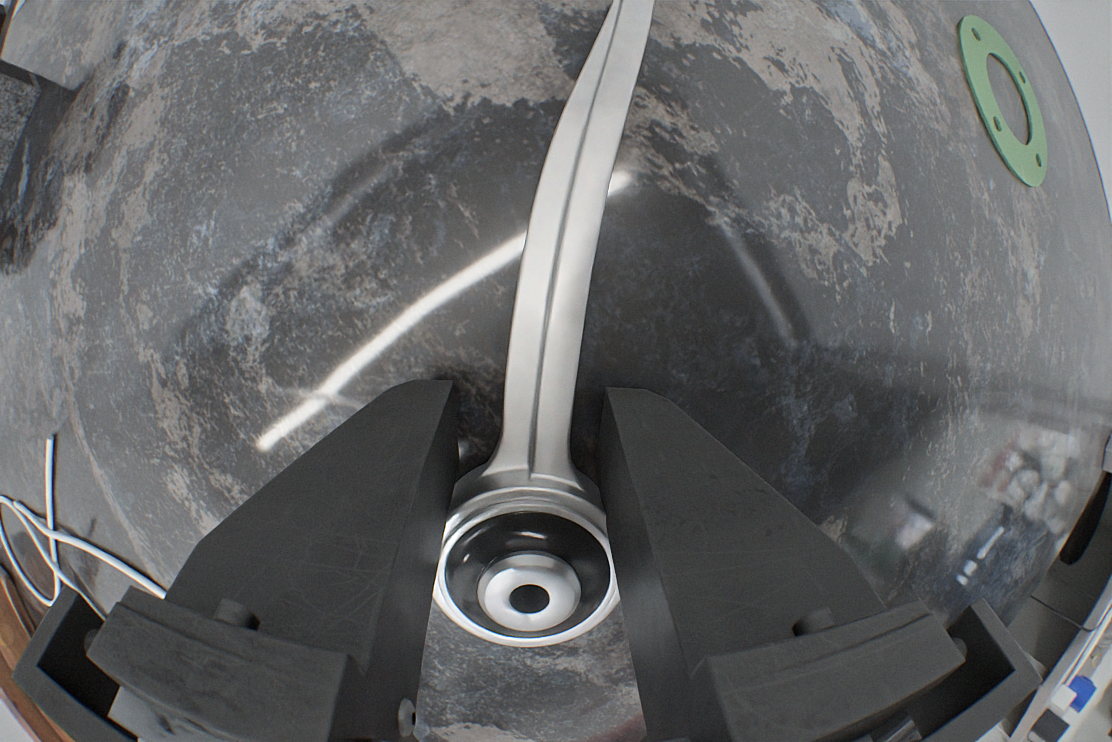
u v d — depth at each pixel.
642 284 0.116
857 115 0.121
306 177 0.096
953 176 0.132
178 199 0.088
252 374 0.101
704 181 0.115
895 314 0.133
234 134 0.089
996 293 0.146
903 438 0.142
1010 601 0.207
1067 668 0.295
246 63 0.085
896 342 0.135
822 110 0.118
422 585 0.063
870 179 0.125
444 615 0.120
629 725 0.142
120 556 0.094
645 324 0.118
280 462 0.105
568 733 0.137
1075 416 0.188
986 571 0.181
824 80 0.117
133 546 0.095
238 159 0.091
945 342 0.141
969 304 0.142
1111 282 0.189
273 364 0.102
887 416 0.139
